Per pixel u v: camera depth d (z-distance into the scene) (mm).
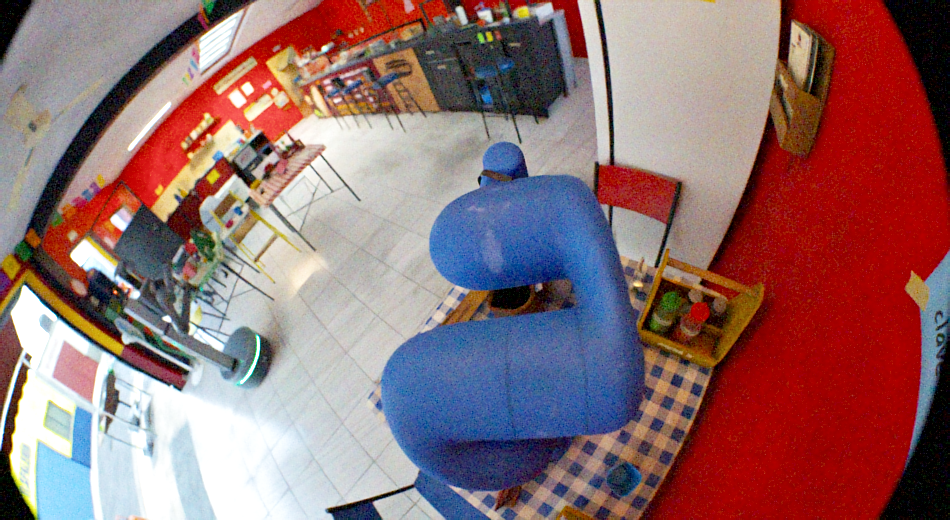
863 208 102
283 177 2331
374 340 1850
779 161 420
